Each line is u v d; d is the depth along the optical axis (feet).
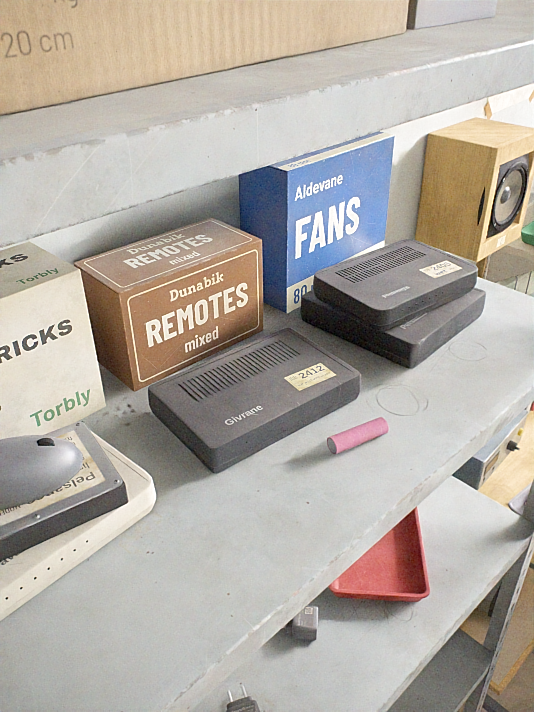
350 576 3.248
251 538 1.829
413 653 2.914
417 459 2.092
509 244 4.754
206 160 0.903
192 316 2.455
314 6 1.240
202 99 0.951
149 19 0.983
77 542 1.704
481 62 1.294
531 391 2.424
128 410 2.323
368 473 2.041
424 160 4.071
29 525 1.630
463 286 2.681
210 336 2.566
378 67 1.151
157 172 0.853
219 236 2.569
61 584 1.707
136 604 1.654
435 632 3.000
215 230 2.621
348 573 3.263
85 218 0.805
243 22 1.123
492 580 3.239
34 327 1.997
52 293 1.998
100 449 1.862
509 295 3.013
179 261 2.380
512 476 4.390
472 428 2.218
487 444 4.224
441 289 2.593
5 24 0.830
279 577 1.718
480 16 1.716
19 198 0.735
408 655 2.907
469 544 3.425
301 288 2.898
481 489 4.292
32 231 0.762
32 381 2.069
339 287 2.584
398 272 2.693
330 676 2.829
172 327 2.408
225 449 1.994
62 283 2.010
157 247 2.487
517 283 5.706
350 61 1.207
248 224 2.834
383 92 1.116
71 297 2.054
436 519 3.572
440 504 3.664
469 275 2.676
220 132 0.900
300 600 1.709
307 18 1.238
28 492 1.660
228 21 1.098
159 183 0.862
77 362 2.172
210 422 2.070
